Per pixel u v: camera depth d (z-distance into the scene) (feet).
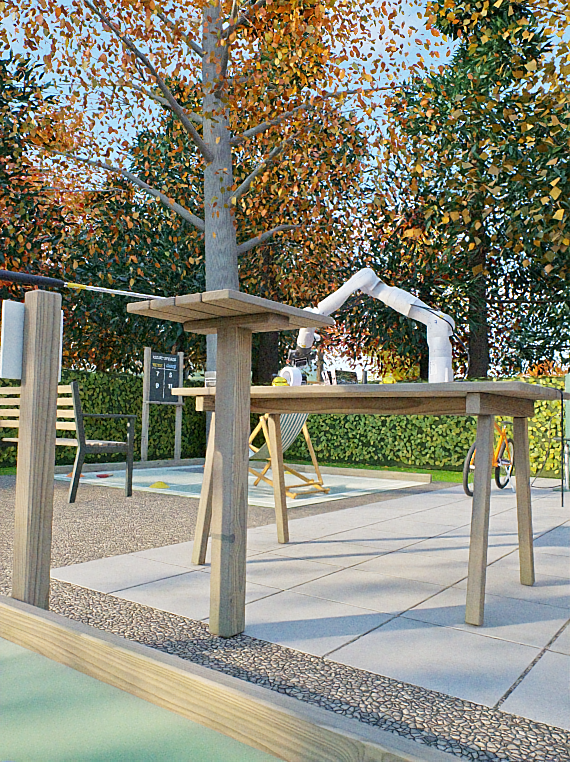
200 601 6.834
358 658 5.286
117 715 3.447
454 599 7.117
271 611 6.527
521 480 7.677
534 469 24.211
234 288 30.948
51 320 5.171
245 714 3.187
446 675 4.969
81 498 15.193
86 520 12.005
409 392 6.673
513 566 8.862
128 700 3.632
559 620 6.430
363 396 7.973
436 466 26.752
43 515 5.084
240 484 5.849
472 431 25.774
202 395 8.583
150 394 24.853
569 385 20.036
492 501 16.314
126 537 10.397
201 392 8.474
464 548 10.062
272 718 3.084
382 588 7.528
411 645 5.622
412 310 8.558
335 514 13.451
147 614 6.358
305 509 14.132
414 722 4.186
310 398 8.713
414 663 5.203
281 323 5.707
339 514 13.464
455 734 4.036
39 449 5.063
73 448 25.848
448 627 6.154
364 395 7.667
